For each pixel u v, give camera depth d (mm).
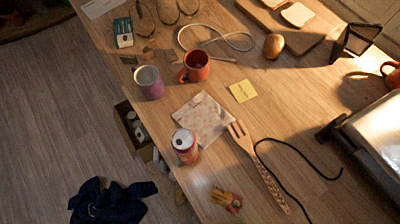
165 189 1273
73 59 1967
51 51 2007
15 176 1560
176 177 656
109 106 1775
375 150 573
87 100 1799
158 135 710
